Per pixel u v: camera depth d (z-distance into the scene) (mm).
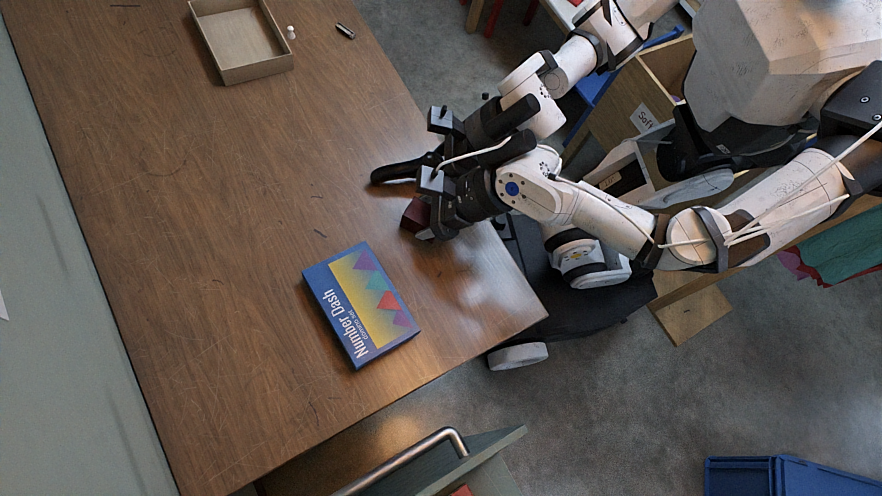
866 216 1168
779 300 2041
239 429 773
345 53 1110
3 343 457
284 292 872
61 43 974
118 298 812
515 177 718
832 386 1929
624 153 1101
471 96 2132
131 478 594
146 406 765
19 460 402
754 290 2034
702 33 798
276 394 804
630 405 1728
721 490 1601
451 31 2259
